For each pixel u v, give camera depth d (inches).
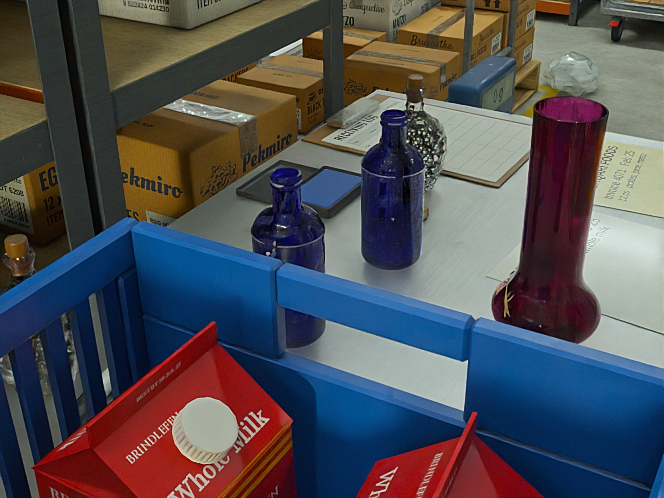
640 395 15.36
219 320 19.92
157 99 44.84
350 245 41.49
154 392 16.92
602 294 37.50
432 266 39.75
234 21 51.90
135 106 43.53
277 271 18.46
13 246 29.63
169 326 20.90
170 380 17.29
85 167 42.45
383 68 111.68
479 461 15.56
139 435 16.33
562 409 16.32
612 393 15.63
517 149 50.44
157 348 21.48
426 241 41.73
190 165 54.17
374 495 16.07
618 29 184.08
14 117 39.00
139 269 20.52
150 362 21.87
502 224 43.10
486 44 136.91
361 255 40.67
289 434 18.33
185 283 19.94
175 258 19.74
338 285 17.84
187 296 20.10
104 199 43.04
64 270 18.61
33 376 18.65
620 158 49.56
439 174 48.12
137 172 56.89
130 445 16.12
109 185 43.11
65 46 39.56
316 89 120.97
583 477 16.77
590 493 16.86
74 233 41.80
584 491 16.91
